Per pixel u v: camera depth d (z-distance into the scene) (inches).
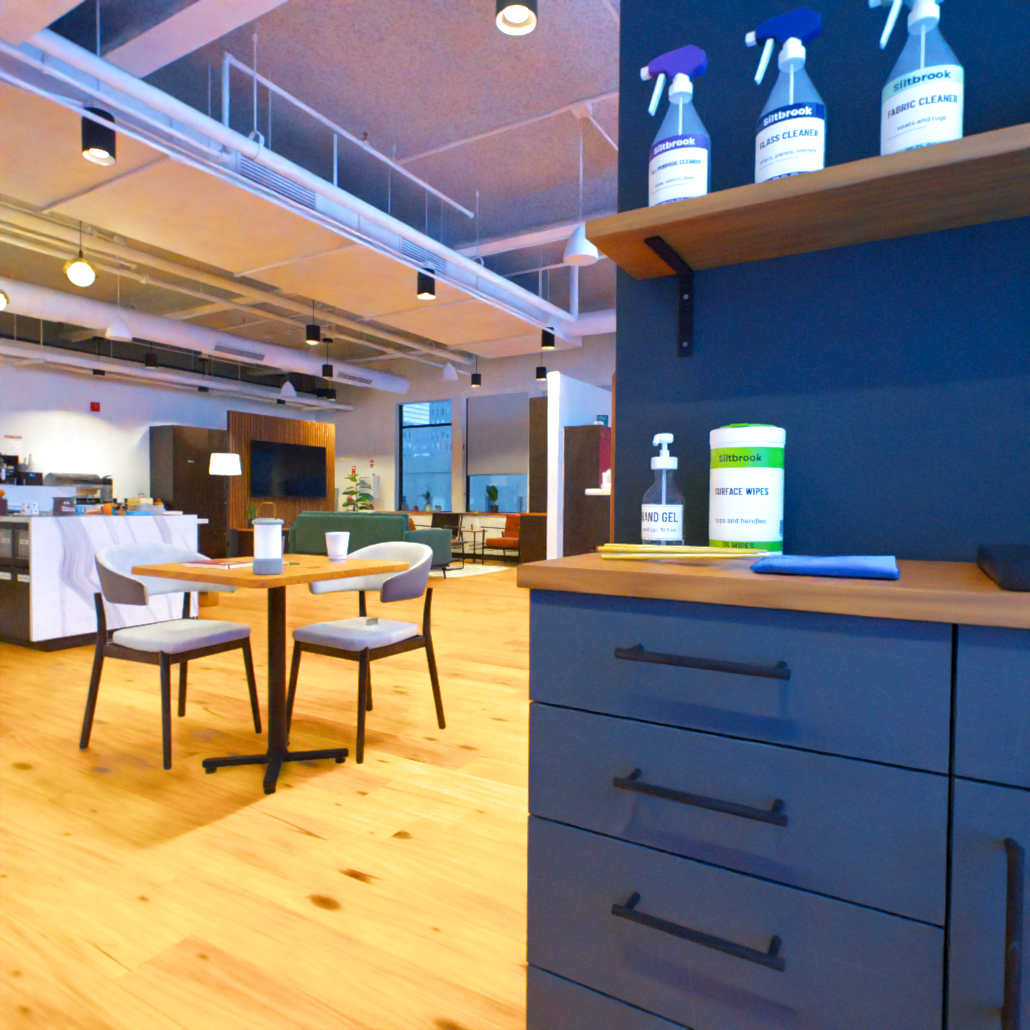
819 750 28.20
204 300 309.06
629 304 47.83
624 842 32.70
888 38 39.52
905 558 39.60
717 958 30.51
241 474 392.03
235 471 373.20
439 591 290.46
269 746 97.63
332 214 188.84
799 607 27.93
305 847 75.89
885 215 36.39
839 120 40.89
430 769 98.17
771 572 30.99
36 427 364.53
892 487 39.87
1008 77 36.71
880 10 39.69
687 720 30.99
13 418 355.19
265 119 181.17
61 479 360.12
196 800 87.50
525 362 435.37
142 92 125.48
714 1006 30.62
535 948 35.29
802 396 42.24
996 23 36.93
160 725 116.29
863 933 27.50
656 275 46.31
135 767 98.07
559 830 34.44
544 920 34.98
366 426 504.84
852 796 27.61
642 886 32.25
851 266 40.72
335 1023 50.42
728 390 44.51
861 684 27.36
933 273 38.62
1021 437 36.73
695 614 30.71
